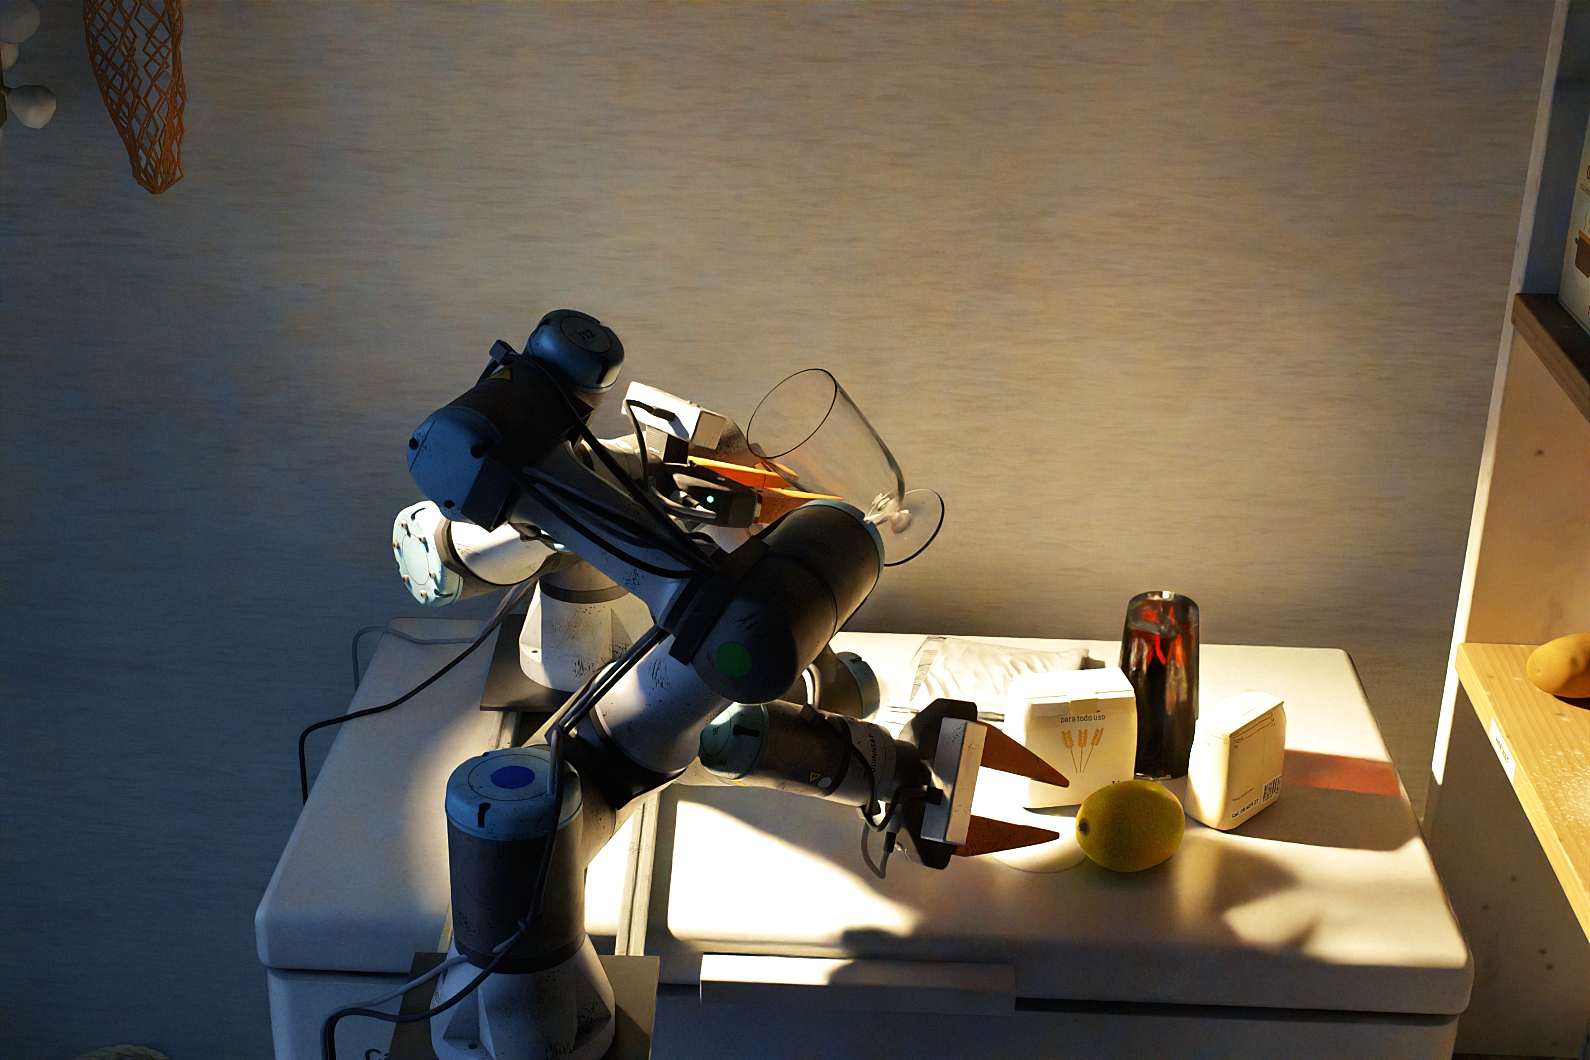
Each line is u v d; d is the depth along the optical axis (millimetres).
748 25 2006
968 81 2019
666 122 2047
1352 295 2088
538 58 2028
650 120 2047
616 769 1521
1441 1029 1714
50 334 2164
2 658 2320
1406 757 2294
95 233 2118
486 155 2068
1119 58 2004
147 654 2310
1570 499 1861
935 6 1992
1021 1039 1734
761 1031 1742
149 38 1925
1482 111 2009
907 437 2169
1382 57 1993
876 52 2011
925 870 1781
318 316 2143
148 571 2269
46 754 2367
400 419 2185
